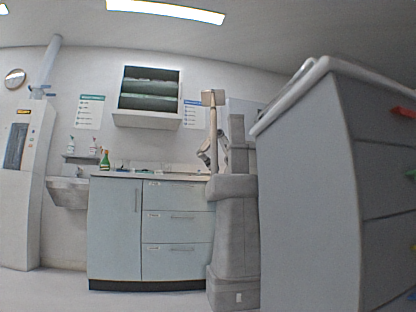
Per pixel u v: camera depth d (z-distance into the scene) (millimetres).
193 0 1926
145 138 2315
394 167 401
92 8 1887
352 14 1882
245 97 2807
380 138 413
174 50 2663
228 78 2822
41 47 2248
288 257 560
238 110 2396
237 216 1247
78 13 1913
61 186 1635
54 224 1825
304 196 522
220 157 2482
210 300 1222
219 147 2512
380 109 441
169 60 2665
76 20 2001
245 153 1401
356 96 430
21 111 1729
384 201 368
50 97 2135
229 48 2638
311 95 507
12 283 1057
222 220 1301
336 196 410
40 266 1652
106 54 2461
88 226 1412
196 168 2322
